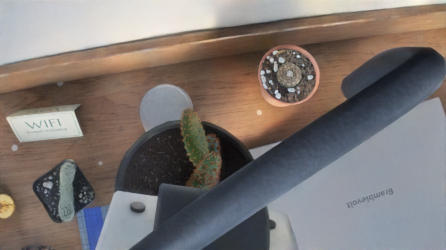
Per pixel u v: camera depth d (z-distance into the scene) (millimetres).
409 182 649
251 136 660
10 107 638
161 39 603
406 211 640
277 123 666
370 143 655
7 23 479
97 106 650
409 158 656
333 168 643
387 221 635
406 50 54
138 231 172
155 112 510
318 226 626
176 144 400
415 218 639
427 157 659
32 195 617
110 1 486
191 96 664
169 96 515
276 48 619
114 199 192
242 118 664
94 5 487
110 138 642
